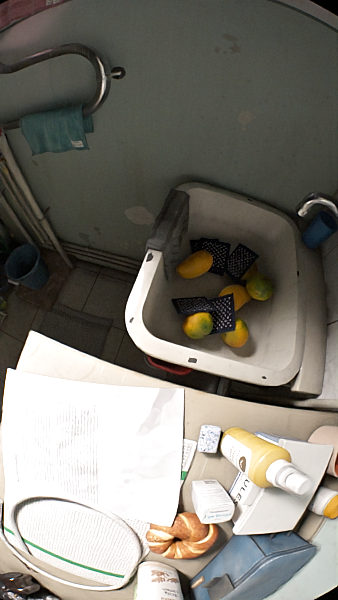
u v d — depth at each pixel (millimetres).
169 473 214
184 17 109
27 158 585
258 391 637
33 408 236
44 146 439
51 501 180
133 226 865
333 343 350
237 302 513
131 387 260
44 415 234
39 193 783
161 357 354
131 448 226
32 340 275
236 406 254
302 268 440
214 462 224
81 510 180
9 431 218
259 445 159
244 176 488
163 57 227
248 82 238
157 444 230
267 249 603
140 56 229
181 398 256
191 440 236
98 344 1130
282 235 530
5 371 1033
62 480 199
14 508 154
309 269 441
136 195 689
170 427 241
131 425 239
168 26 140
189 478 214
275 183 465
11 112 371
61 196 780
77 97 350
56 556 121
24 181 623
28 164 616
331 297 396
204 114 355
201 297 576
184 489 207
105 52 217
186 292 586
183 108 353
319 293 417
